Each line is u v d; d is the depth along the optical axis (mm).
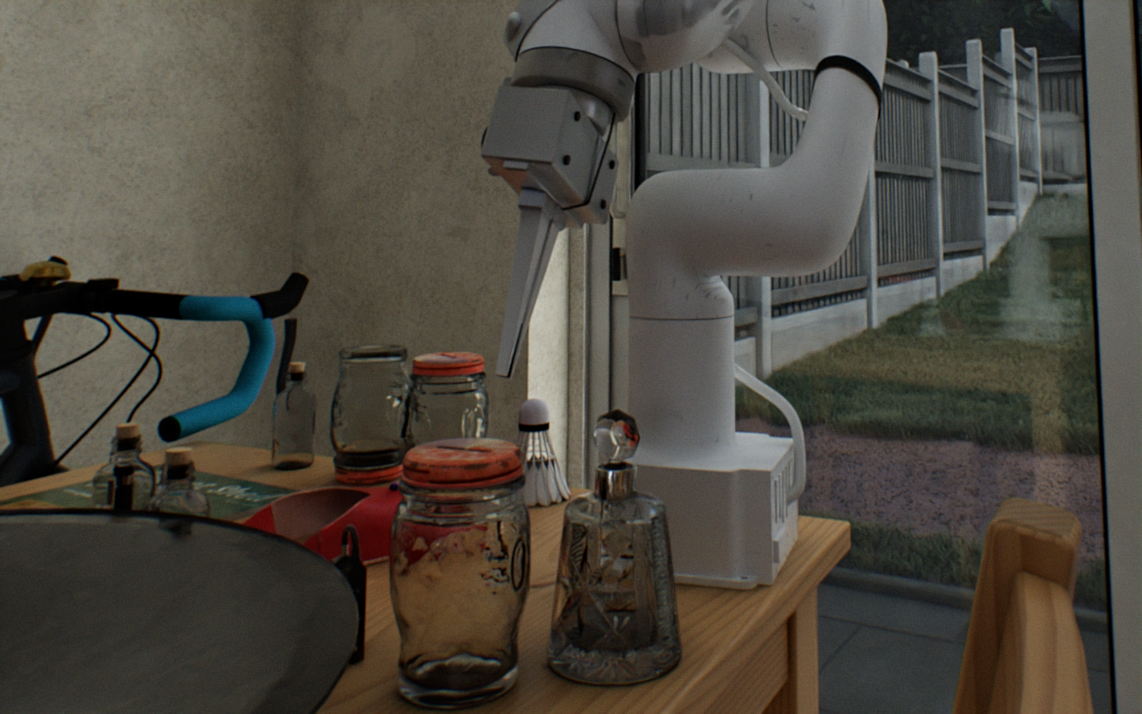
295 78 1869
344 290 1771
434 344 1664
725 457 726
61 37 1496
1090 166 1340
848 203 719
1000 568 316
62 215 1483
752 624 621
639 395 740
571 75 617
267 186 1801
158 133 1623
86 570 551
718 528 685
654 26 617
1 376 1117
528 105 590
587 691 531
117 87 1568
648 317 740
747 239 713
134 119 1589
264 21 1815
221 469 999
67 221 1489
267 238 1795
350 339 1753
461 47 1700
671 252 740
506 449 552
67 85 1500
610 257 1671
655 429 728
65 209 1488
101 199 1536
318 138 1838
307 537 771
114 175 1556
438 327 1664
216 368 1692
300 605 471
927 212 7713
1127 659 1260
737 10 687
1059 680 242
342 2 1843
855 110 750
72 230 1495
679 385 727
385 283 1728
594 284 1671
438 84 1716
